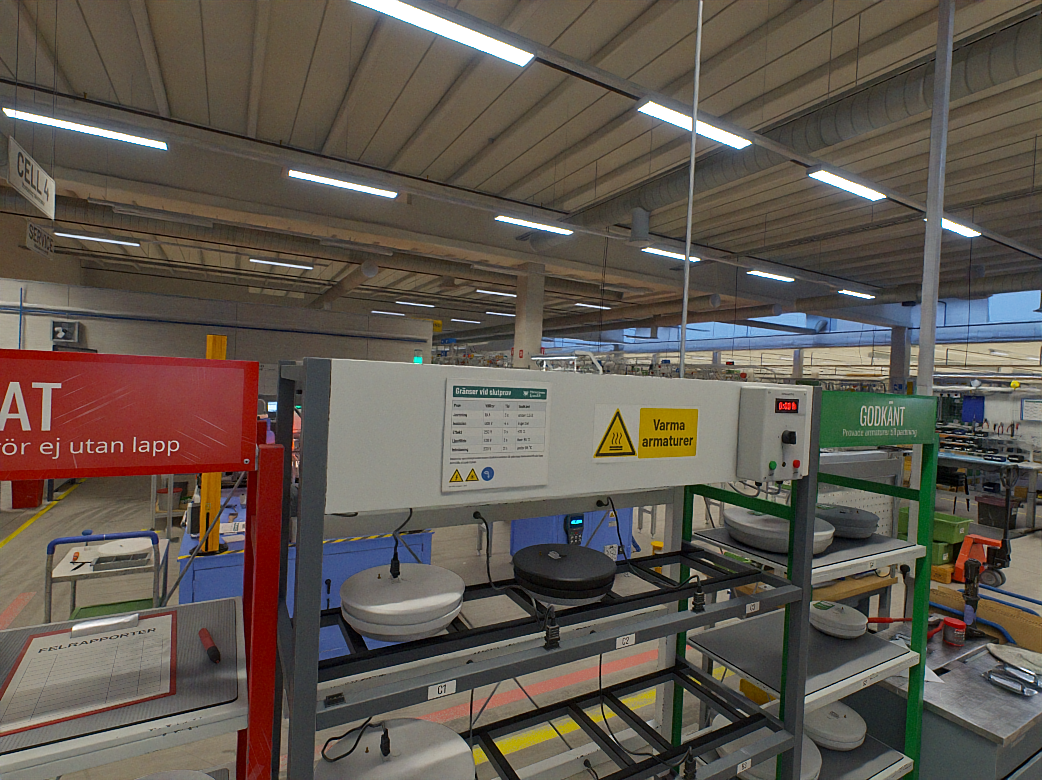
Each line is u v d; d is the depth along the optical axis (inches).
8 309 316.17
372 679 49.81
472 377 35.63
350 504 31.97
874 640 75.06
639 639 43.87
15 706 29.97
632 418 42.68
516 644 57.47
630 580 192.04
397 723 49.16
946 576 203.22
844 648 72.29
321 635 121.22
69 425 26.60
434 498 34.61
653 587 186.41
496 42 129.91
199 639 38.52
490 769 96.26
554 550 53.67
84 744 27.72
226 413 29.99
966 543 206.70
